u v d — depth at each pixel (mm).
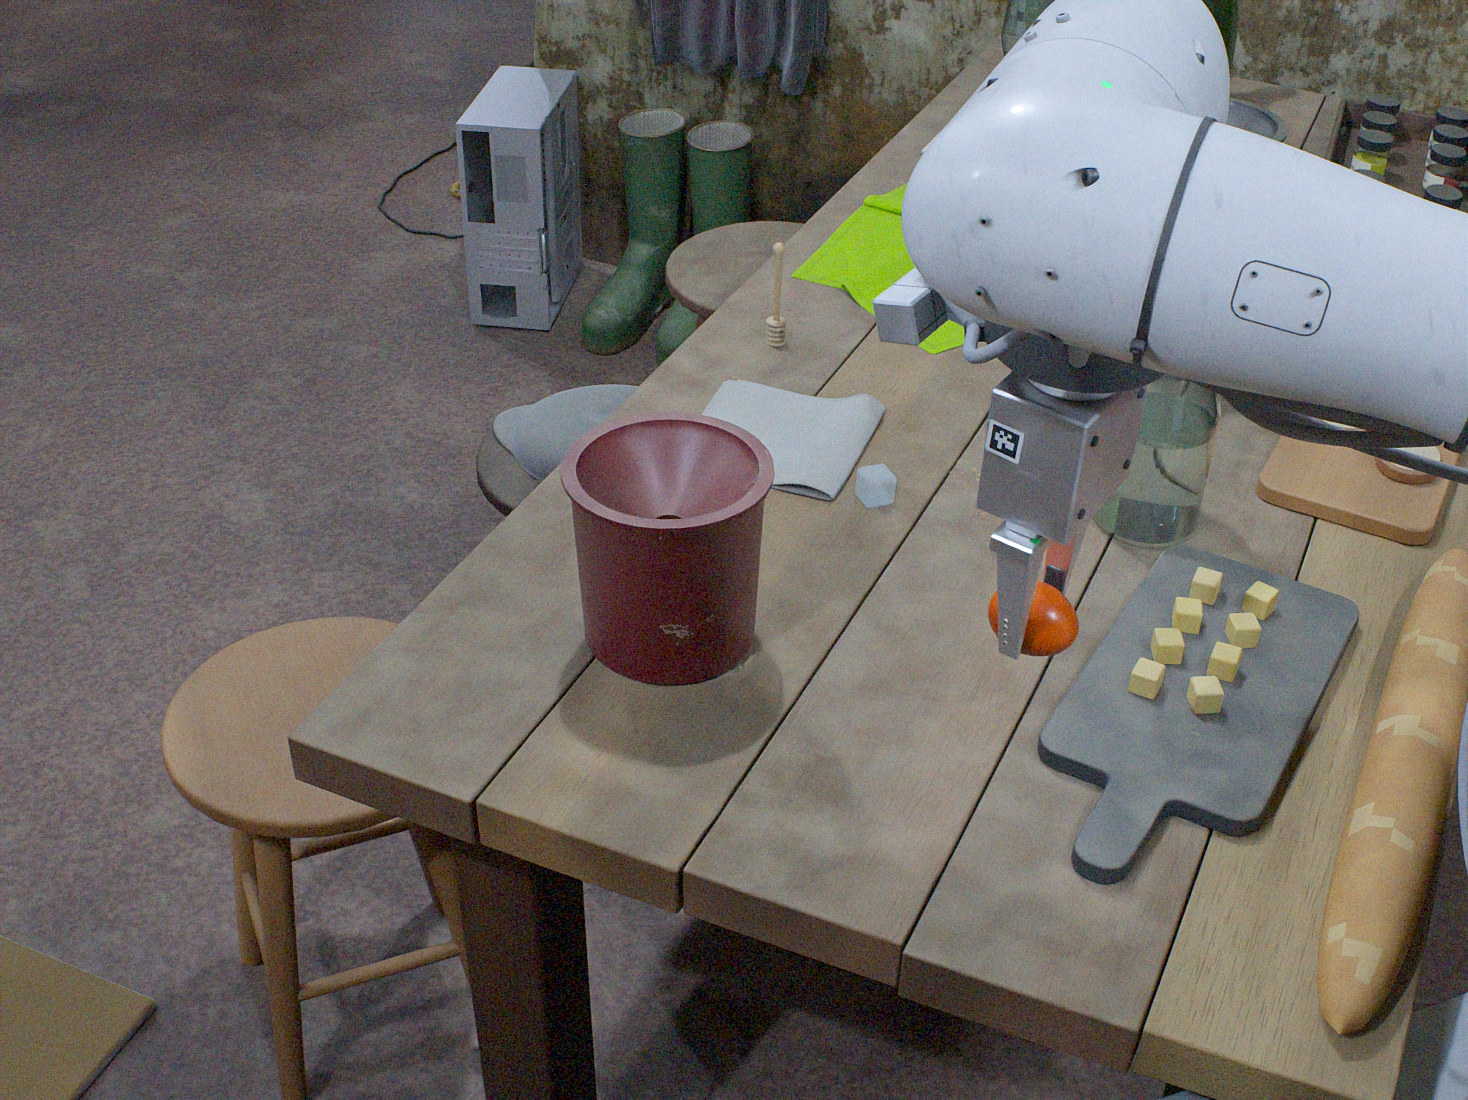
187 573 2674
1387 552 1492
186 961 2054
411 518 2807
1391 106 2173
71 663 2492
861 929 1135
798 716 1303
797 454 1572
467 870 1441
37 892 2132
